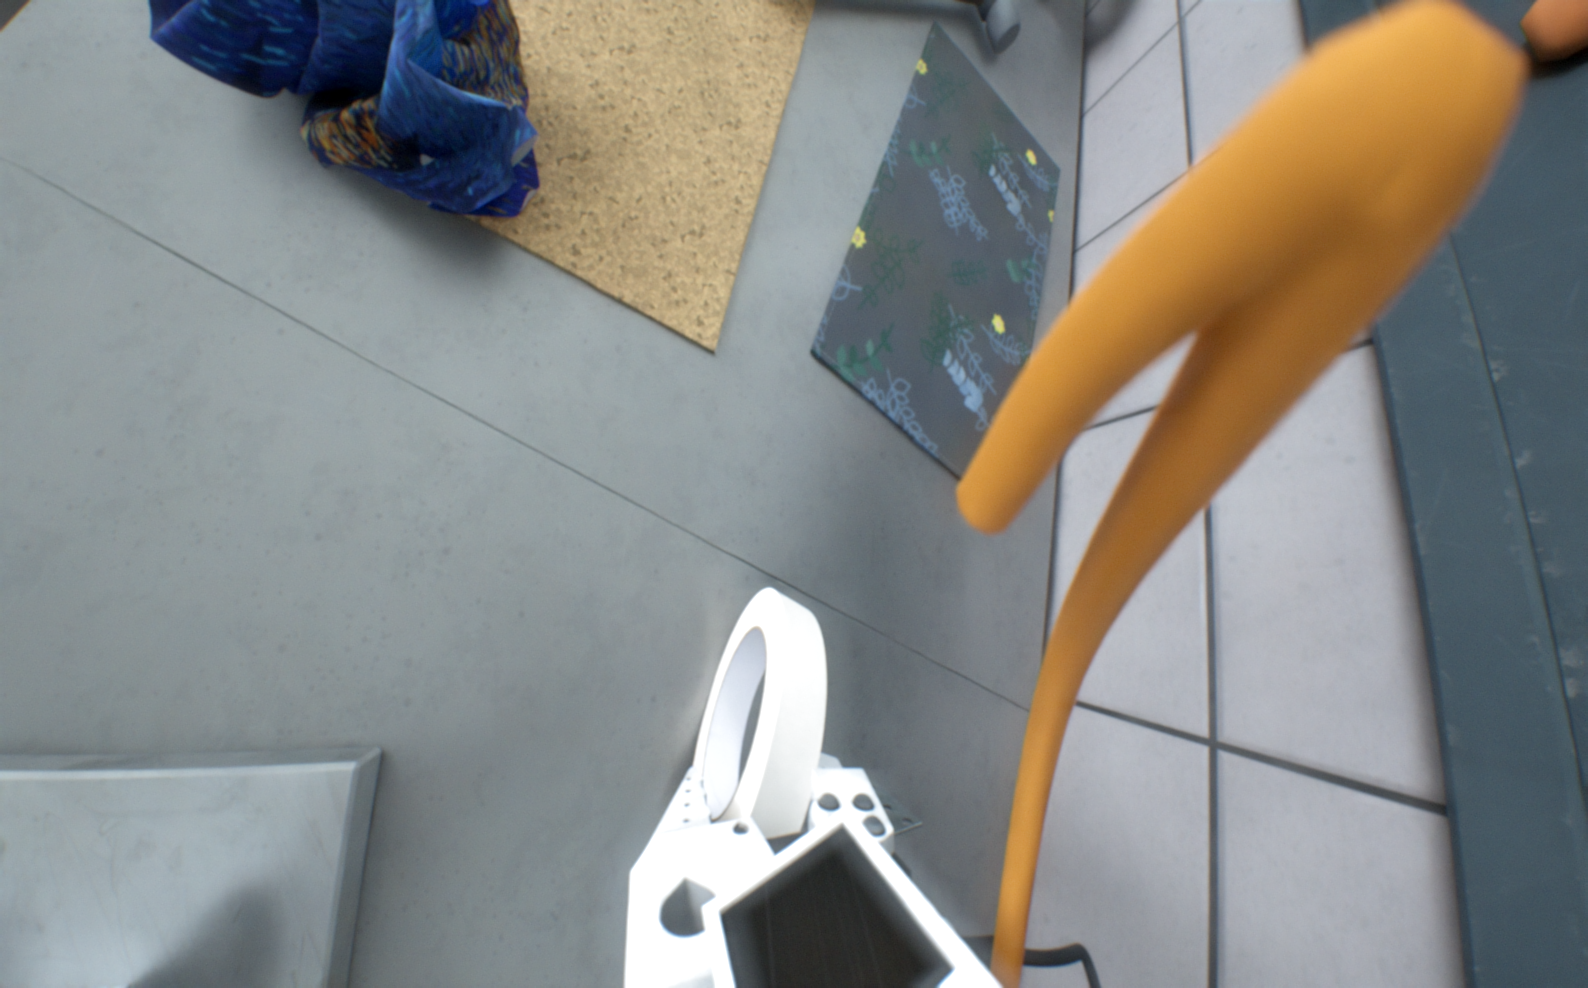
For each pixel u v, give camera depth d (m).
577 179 0.230
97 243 0.151
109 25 0.161
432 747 0.170
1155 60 0.419
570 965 0.176
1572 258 0.148
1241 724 0.214
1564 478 0.138
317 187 0.184
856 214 0.312
